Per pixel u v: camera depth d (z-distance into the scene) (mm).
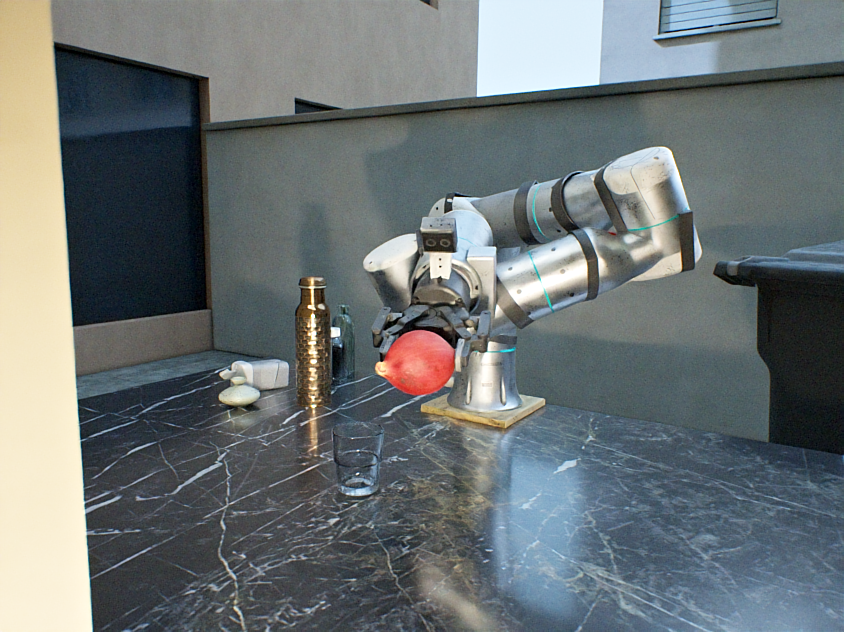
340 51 6931
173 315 5522
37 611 184
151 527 840
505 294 979
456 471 1041
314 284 1349
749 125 3382
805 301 1825
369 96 7413
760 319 1959
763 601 695
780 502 942
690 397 3699
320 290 1363
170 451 1112
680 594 706
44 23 171
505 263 1008
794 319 1859
